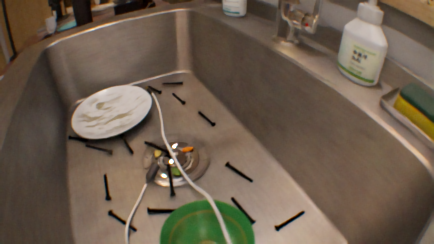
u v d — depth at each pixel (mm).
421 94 203
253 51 401
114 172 401
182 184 380
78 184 373
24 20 1321
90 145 412
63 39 471
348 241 287
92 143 457
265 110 419
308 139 337
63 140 440
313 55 341
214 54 537
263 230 322
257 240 309
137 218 333
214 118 523
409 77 248
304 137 344
